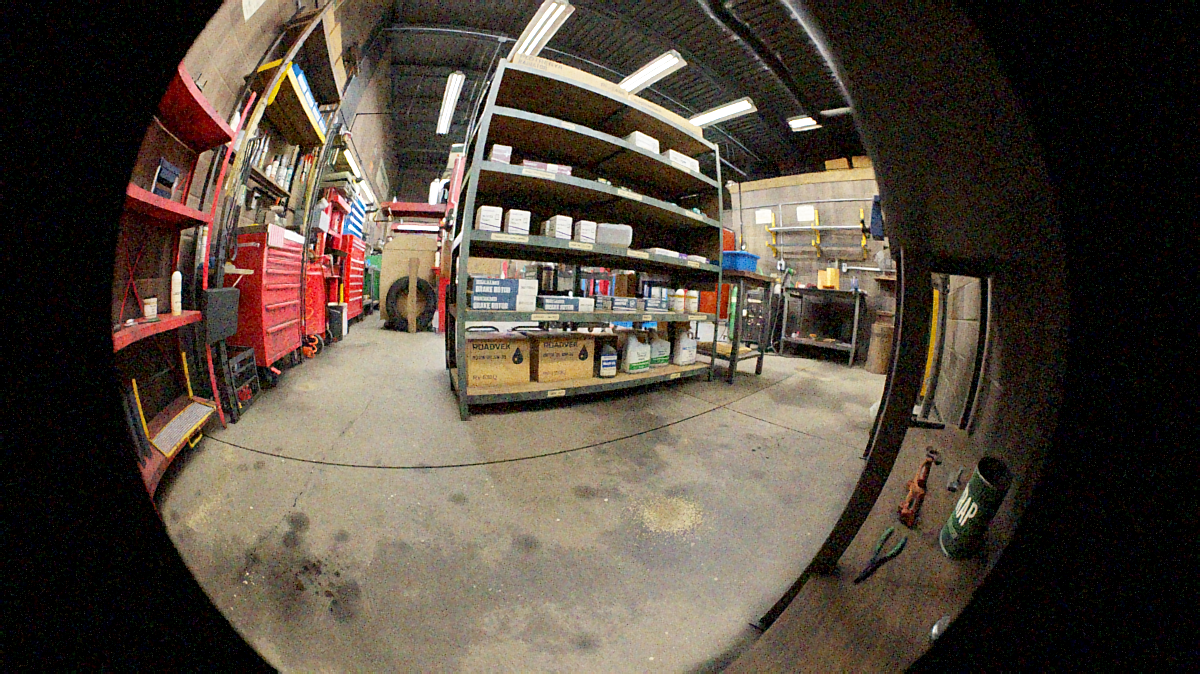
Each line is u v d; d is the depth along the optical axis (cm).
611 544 61.0
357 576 27.2
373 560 35.1
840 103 302.2
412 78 333.2
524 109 174.2
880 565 13.6
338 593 18.6
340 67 103.1
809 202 340.8
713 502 77.1
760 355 236.1
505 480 88.0
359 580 26.4
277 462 46.4
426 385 168.2
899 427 19.2
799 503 65.3
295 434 68.1
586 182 152.6
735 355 210.6
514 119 135.0
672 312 209.0
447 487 76.8
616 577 48.3
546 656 23.0
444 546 50.3
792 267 378.4
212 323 36.3
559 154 185.1
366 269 407.6
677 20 254.0
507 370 152.5
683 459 108.0
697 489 85.9
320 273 182.6
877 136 5.9
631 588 44.3
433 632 22.0
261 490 29.4
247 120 43.0
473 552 51.2
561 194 176.3
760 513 66.2
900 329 21.4
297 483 44.6
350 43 124.6
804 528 52.4
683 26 264.9
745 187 441.0
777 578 37.1
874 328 215.0
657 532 65.4
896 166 6.8
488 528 62.1
